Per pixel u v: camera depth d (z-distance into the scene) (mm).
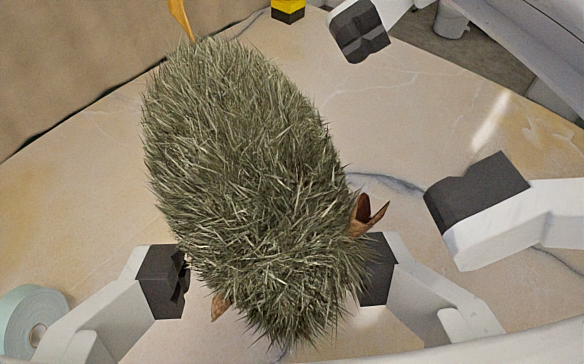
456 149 557
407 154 544
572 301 386
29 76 477
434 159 540
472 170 57
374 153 543
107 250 417
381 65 710
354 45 111
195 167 73
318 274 74
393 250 89
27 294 283
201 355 345
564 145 578
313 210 74
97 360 62
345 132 572
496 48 2168
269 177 67
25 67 464
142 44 635
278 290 76
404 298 84
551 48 78
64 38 496
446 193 58
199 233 79
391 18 116
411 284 80
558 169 538
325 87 652
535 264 422
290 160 70
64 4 470
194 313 373
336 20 108
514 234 51
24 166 500
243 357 346
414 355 52
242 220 71
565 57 73
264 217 75
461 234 53
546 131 601
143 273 82
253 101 73
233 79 77
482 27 98
